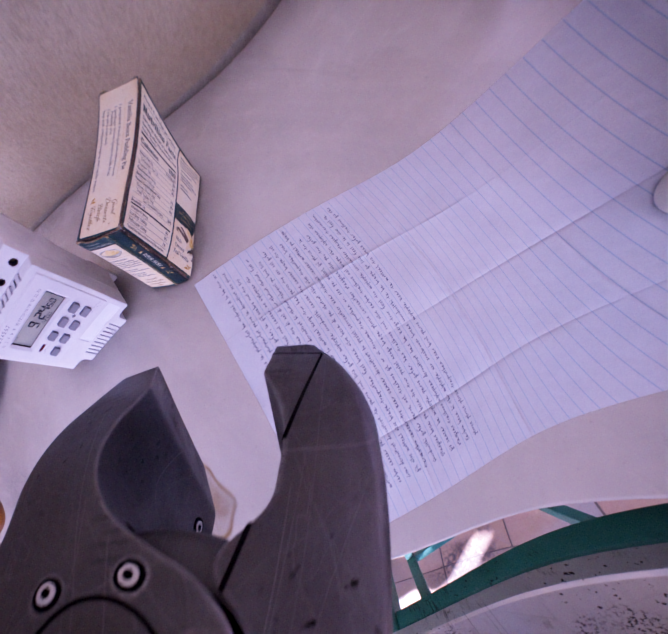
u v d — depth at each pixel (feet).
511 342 0.475
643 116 0.434
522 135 0.474
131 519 0.212
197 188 0.693
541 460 0.454
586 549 0.523
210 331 0.690
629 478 0.420
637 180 0.430
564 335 0.445
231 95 0.690
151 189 0.499
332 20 0.600
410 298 0.548
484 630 0.526
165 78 0.706
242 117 0.677
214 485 0.681
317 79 0.608
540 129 0.467
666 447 0.411
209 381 0.688
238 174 0.676
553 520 2.431
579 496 0.436
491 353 0.490
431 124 0.523
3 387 0.991
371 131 0.564
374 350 0.574
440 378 0.529
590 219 0.441
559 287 0.449
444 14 0.526
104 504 0.164
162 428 0.309
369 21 0.572
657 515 0.527
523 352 0.467
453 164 0.507
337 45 0.594
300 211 0.624
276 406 0.239
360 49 0.576
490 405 0.491
